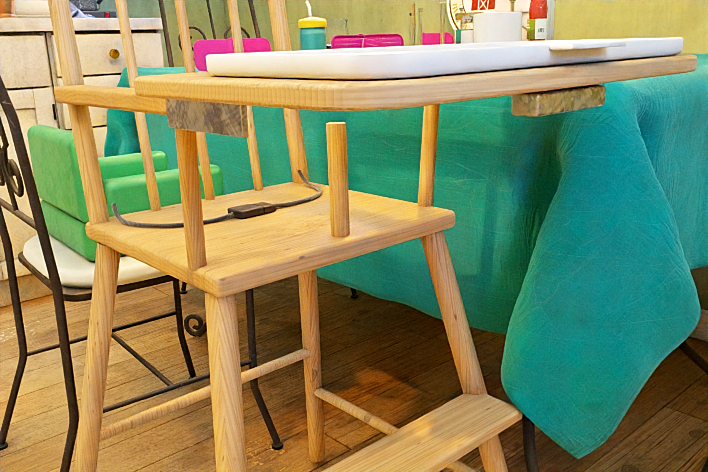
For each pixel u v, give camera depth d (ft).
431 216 2.856
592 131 2.776
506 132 3.095
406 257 3.777
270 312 7.169
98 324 3.021
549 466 4.462
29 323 7.088
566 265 2.842
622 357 2.849
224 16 10.773
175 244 2.565
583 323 2.844
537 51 1.641
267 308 7.277
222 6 10.719
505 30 3.762
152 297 7.708
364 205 3.072
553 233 2.873
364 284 4.088
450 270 2.992
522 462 4.513
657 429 4.837
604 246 2.796
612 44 1.743
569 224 2.826
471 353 3.070
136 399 4.130
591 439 2.960
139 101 2.218
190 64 3.167
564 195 2.834
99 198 2.897
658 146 3.069
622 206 2.770
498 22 3.752
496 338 6.374
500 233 3.240
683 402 5.174
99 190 2.898
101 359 3.084
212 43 5.658
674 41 2.108
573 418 2.960
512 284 3.317
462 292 3.523
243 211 2.892
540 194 3.152
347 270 4.195
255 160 3.430
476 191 3.312
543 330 2.901
